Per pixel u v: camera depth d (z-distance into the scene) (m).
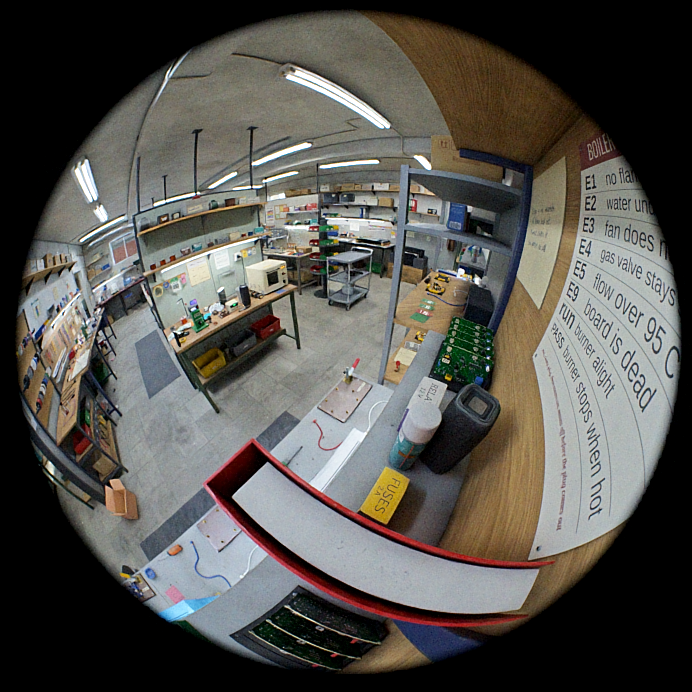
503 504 0.144
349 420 0.901
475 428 0.228
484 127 0.189
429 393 0.403
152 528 0.605
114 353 2.229
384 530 0.069
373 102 0.918
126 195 1.314
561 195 0.145
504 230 0.839
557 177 0.139
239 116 0.886
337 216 5.134
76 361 0.844
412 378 0.560
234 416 1.762
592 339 0.099
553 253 0.210
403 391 0.522
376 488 0.268
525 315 0.334
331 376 2.276
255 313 2.466
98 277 2.589
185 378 2.090
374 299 3.925
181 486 1.064
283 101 0.818
